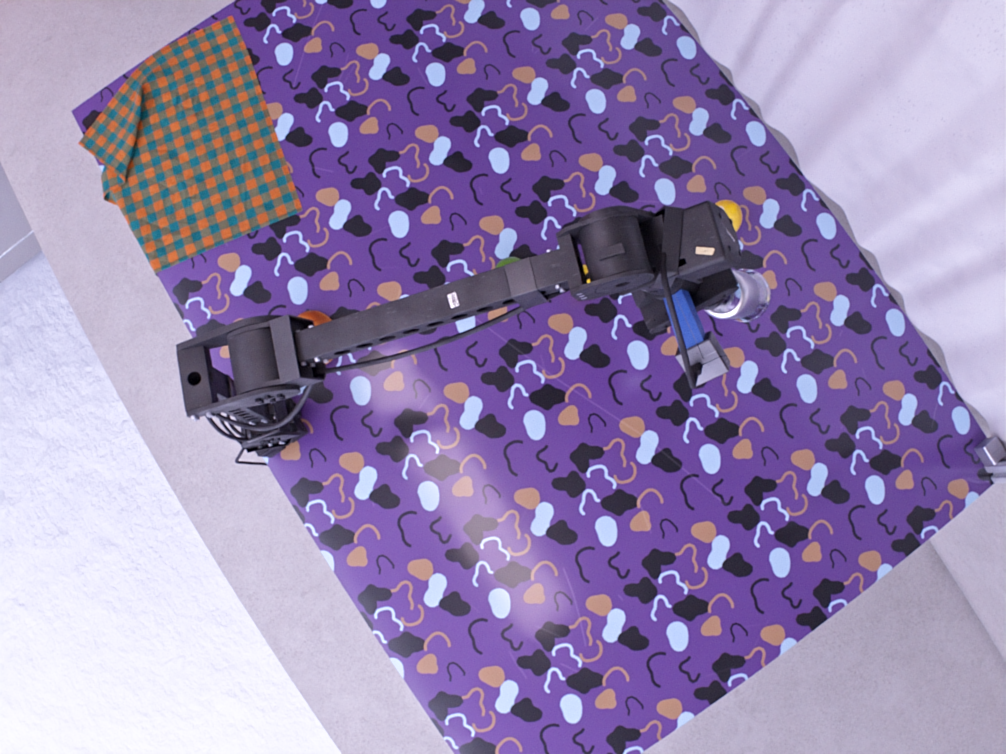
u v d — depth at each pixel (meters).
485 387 1.319
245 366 0.766
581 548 1.278
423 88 1.400
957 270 1.138
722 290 0.791
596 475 1.295
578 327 1.331
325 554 1.285
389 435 1.311
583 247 0.687
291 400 1.274
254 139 1.392
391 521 1.291
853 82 1.101
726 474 1.290
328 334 0.759
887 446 1.291
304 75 1.410
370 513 1.293
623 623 1.259
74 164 2.198
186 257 1.362
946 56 0.885
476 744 1.236
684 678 1.244
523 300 0.714
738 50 1.327
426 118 1.391
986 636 1.949
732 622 1.255
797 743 1.924
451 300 0.720
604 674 1.248
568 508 1.288
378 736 1.952
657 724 1.234
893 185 1.166
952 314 1.199
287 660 1.984
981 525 1.674
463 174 1.374
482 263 1.350
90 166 2.196
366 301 1.345
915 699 1.931
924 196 1.098
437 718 1.243
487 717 1.242
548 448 1.303
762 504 1.282
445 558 1.280
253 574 2.018
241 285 1.354
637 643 1.254
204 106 1.405
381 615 1.269
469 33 1.415
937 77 0.926
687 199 1.359
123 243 2.157
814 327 1.323
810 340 1.320
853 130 1.153
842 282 1.333
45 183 2.192
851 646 1.958
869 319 1.323
